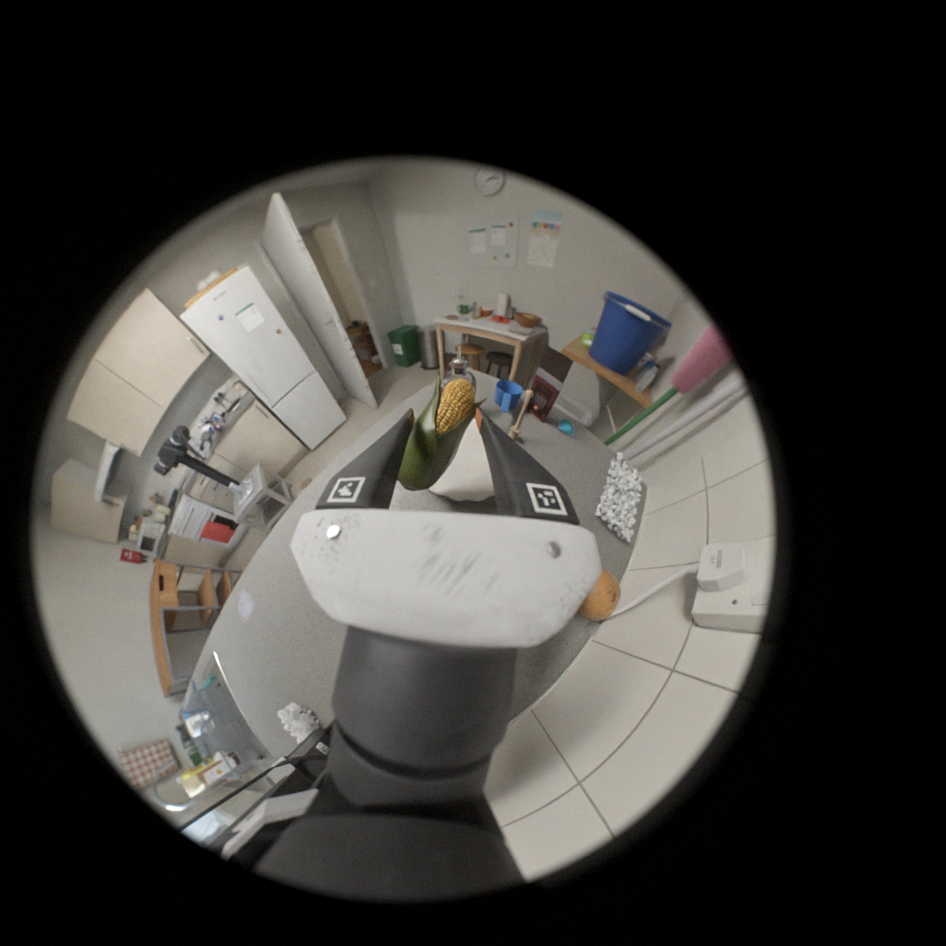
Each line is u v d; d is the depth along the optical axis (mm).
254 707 234
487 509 253
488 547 52
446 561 52
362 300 1007
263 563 329
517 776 65
